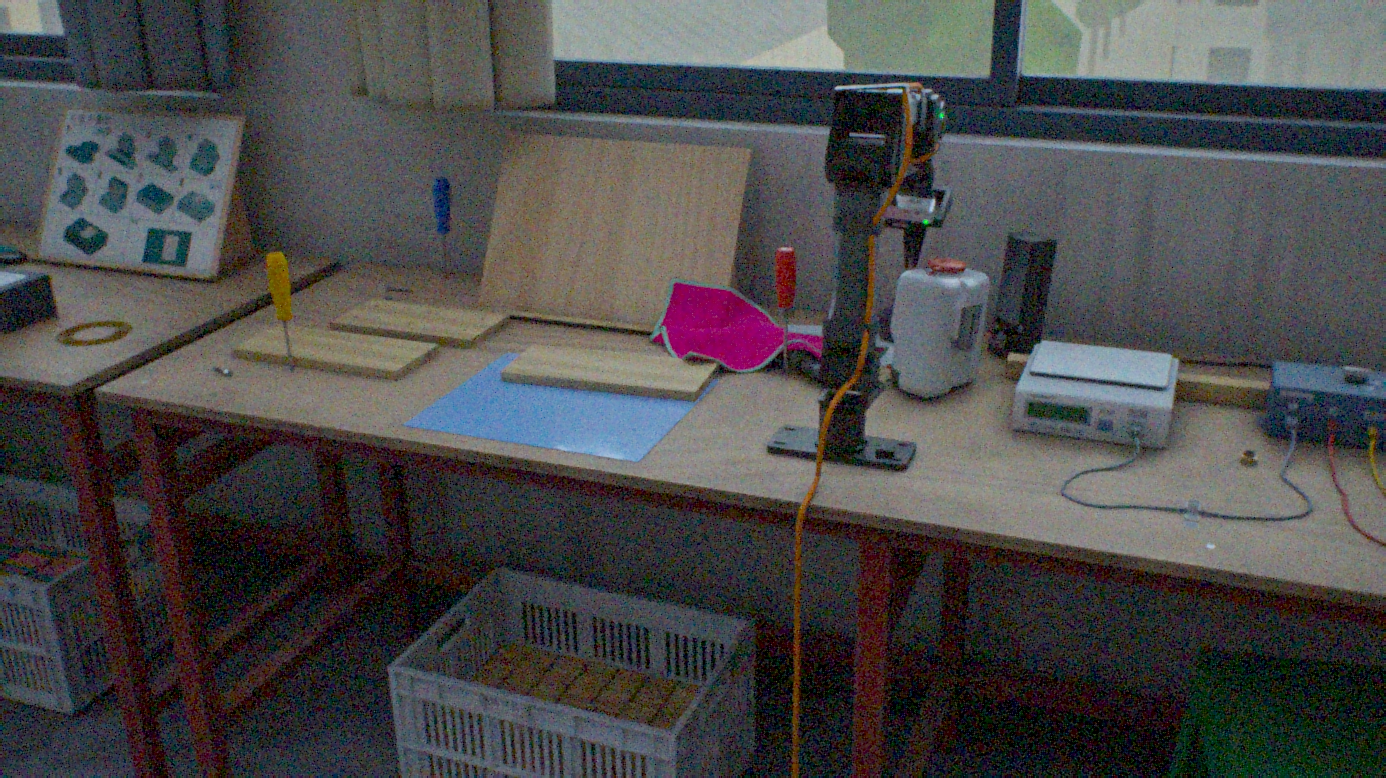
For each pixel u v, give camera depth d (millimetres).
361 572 2966
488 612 2513
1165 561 1504
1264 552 1515
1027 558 1598
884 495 1664
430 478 2798
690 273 2208
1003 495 1658
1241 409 1889
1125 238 2101
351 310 2313
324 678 2720
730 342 2112
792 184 2273
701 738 2294
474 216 2529
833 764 2439
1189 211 2051
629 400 1957
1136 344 2154
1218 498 1640
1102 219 2104
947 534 1592
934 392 1920
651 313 2222
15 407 3194
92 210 2647
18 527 2995
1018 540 1561
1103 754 2441
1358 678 1886
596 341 2194
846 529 1675
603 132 2368
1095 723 2425
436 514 2827
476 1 2173
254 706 2385
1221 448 1771
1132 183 2068
